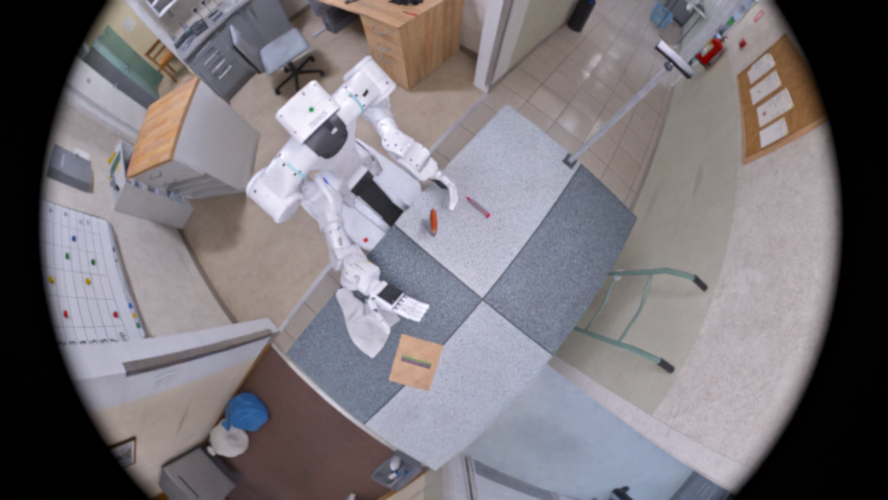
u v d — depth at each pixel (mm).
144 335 704
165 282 1193
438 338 958
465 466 1366
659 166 1737
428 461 842
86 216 593
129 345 463
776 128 458
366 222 1470
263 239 1821
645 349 846
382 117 901
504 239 1033
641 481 1315
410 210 1052
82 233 517
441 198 1062
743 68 785
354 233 1458
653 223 1417
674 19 2648
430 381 921
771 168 495
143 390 466
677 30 2591
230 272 1762
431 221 864
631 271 1027
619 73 2199
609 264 1015
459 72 2118
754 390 237
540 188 1075
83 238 517
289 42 1678
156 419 561
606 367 999
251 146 1882
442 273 1007
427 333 962
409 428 878
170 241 1535
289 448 1468
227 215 1855
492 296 991
